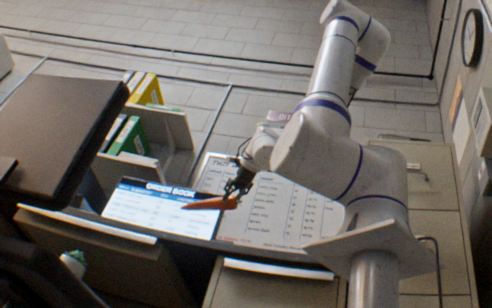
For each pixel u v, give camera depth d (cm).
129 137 191.1
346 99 112.6
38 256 65.7
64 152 84.5
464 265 119.2
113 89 103.4
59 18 319.9
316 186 90.7
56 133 89.0
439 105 287.6
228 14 360.5
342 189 91.6
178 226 147.3
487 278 141.8
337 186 91.1
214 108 257.2
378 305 70.3
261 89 279.9
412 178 149.5
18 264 63.6
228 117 252.1
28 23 305.8
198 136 234.2
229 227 184.1
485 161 142.1
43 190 75.1
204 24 342.0
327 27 137.4
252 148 145.2
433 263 84.7
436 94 296.4
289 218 194.4
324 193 92.3
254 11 369.7
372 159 97.5
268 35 338.9
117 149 180.4
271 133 153.2
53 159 82.4
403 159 105.9
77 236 102.1
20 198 74.4
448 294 110.2
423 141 167.1
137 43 305.7
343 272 87.2
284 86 285.8
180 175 207.3
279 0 392.3
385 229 77.3
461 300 108.5
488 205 155.3
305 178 89.4
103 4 349.9
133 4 356.2
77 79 105.9
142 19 336.4
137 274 111.2
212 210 146.9
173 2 367.6
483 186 139.6
